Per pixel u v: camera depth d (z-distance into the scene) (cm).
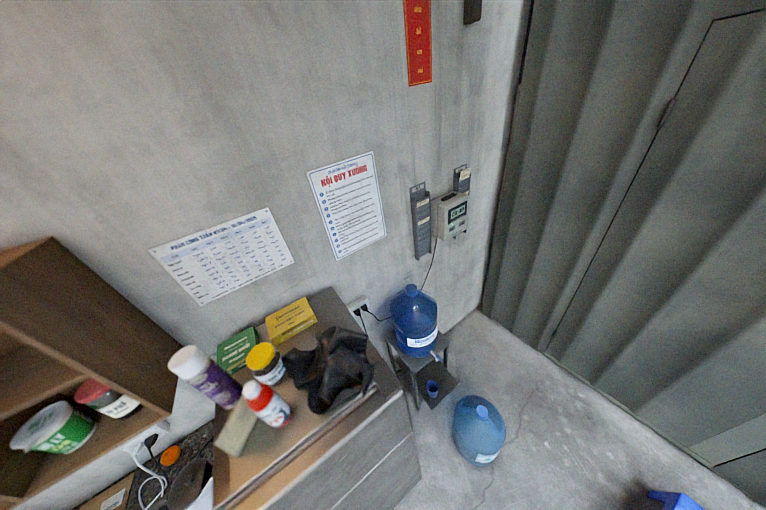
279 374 64.7
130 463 87.2
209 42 53.8
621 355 123.2
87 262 57.7
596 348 134.5
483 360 177.5
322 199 85.7
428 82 90.1
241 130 64.0
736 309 83.2
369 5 68.5
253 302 87.8
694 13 65.9
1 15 38.9
